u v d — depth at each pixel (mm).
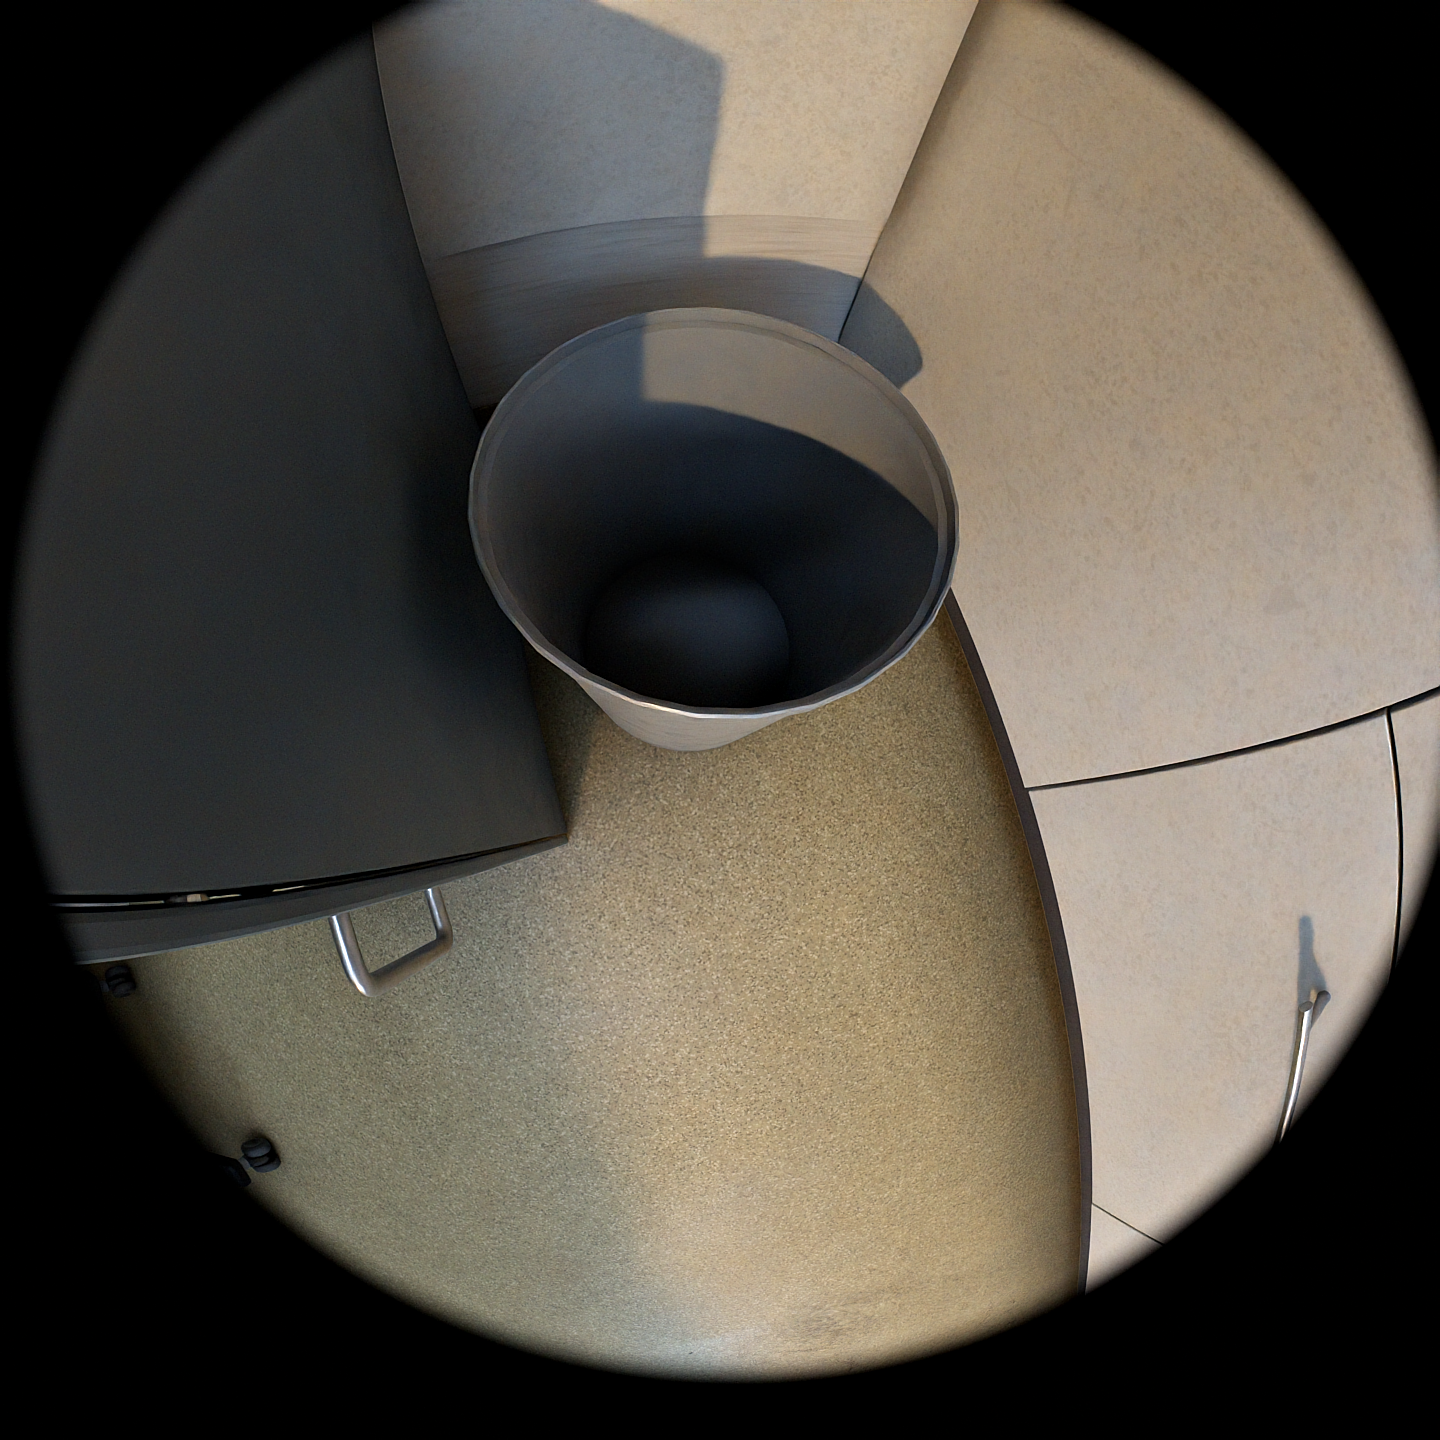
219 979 321
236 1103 259
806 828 492
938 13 139
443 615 259
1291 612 165
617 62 171
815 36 169
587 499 386
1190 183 117
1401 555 90
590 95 191
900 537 312
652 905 450
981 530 412
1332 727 146
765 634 539
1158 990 268
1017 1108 413
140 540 51
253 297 81
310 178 92
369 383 181
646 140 239
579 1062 390
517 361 430
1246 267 118
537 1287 257
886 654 238
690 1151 370
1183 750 254
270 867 75
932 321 376
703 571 550
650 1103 385
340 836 109
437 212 235
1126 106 114
